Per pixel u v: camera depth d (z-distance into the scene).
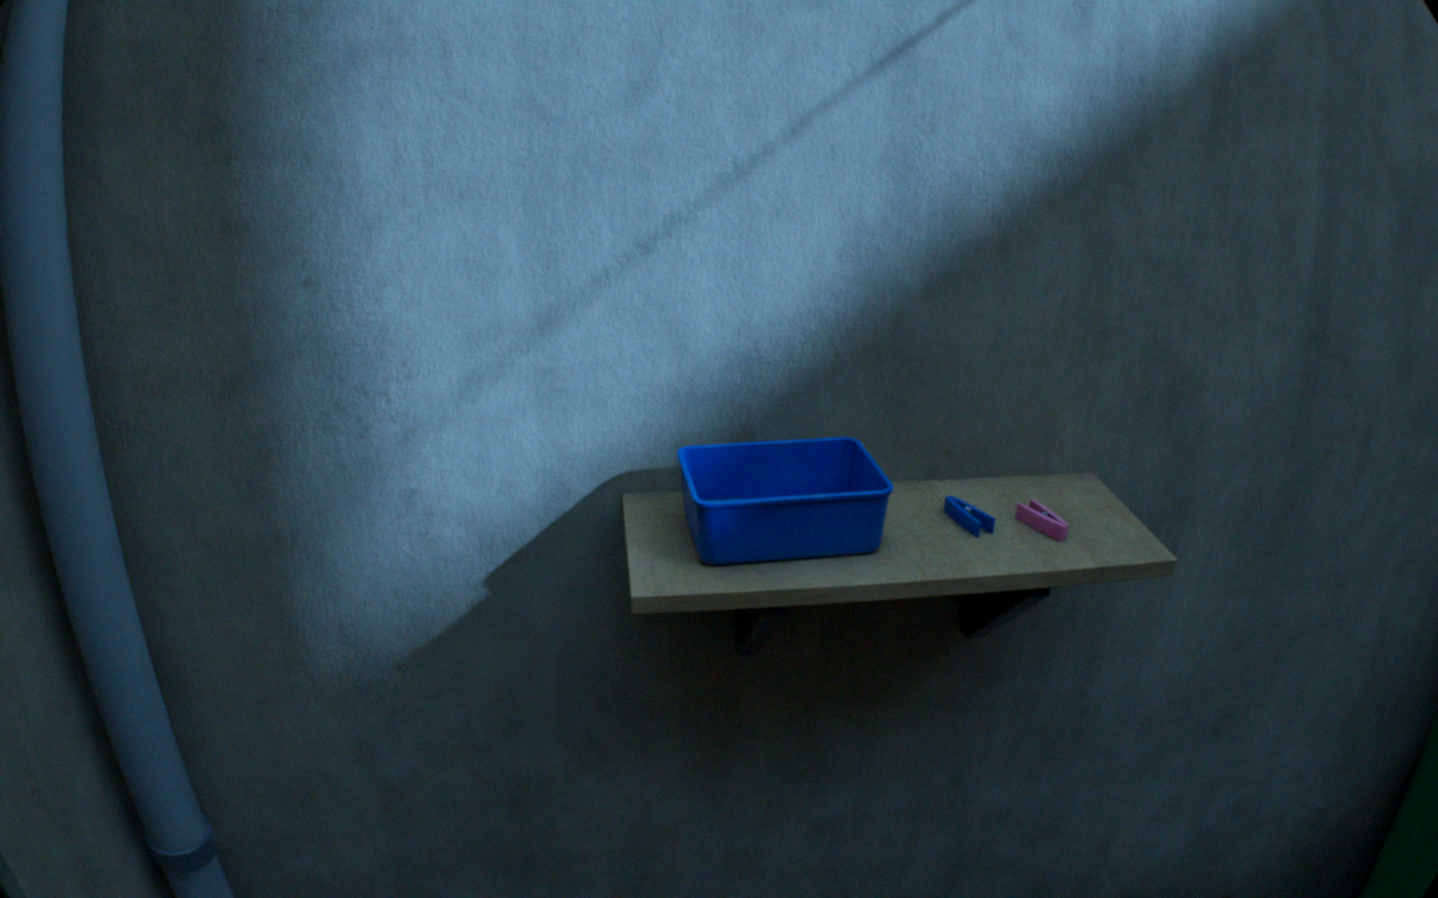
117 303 0.918
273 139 0.883
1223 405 1.106
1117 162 0.985
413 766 1.163
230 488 1.007
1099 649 1.214
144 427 0.970
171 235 0.902
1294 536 1.193
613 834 1.234
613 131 0.923
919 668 1.189
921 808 1.277
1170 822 1.363
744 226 0.971
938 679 1.199
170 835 1.042
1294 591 1.228
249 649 1.080
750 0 0.890
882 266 1.001
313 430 0.995
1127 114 0.966
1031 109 0.956
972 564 0.930
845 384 1.043
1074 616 1.189
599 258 0.966
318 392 0.981
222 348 0.951
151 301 0.923
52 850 0.849
